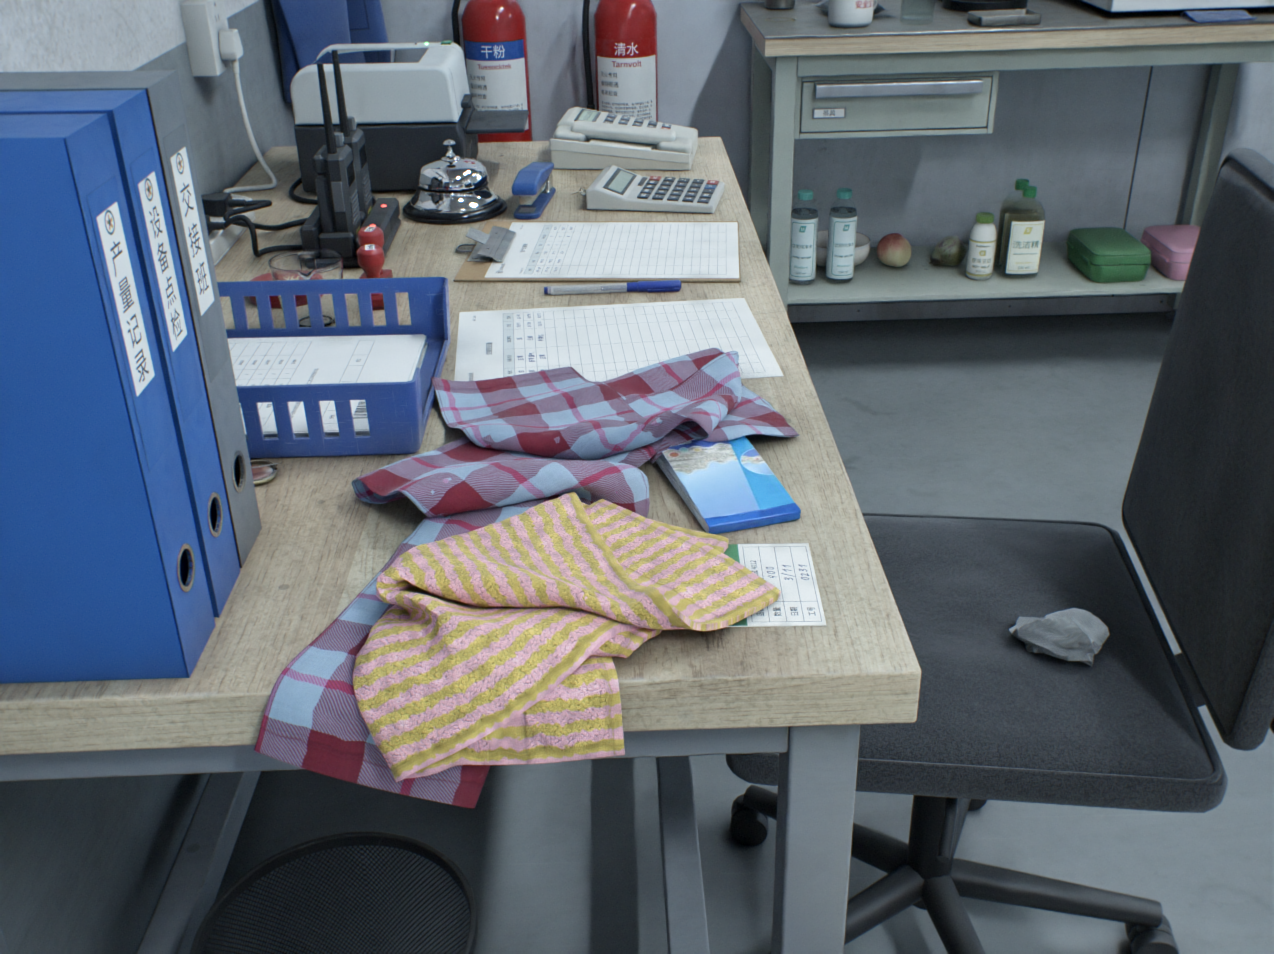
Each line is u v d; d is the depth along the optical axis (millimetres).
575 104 3086
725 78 3068
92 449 687
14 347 659
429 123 1682
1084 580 1354
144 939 1291
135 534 712
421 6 2973
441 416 1082
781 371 1154
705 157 1874
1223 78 3026
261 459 1015
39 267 640
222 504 829
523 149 1938
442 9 2977
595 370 1164
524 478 897
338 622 803
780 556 867
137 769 805
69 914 1218
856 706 763
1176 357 1312
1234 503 1124
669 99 3087
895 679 754
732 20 3007
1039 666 1221
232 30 1657
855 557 866
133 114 697
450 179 1584
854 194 3209
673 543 861
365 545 892
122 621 739
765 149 3068
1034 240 2949
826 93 2610
